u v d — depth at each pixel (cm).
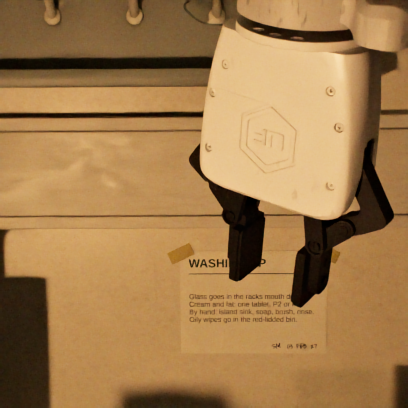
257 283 117.7
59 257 117.9
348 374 119.6
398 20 39.0
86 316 119.1
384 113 113.9
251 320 118.5
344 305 118.1
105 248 117.5
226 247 117.2
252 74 46.4
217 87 48.2
